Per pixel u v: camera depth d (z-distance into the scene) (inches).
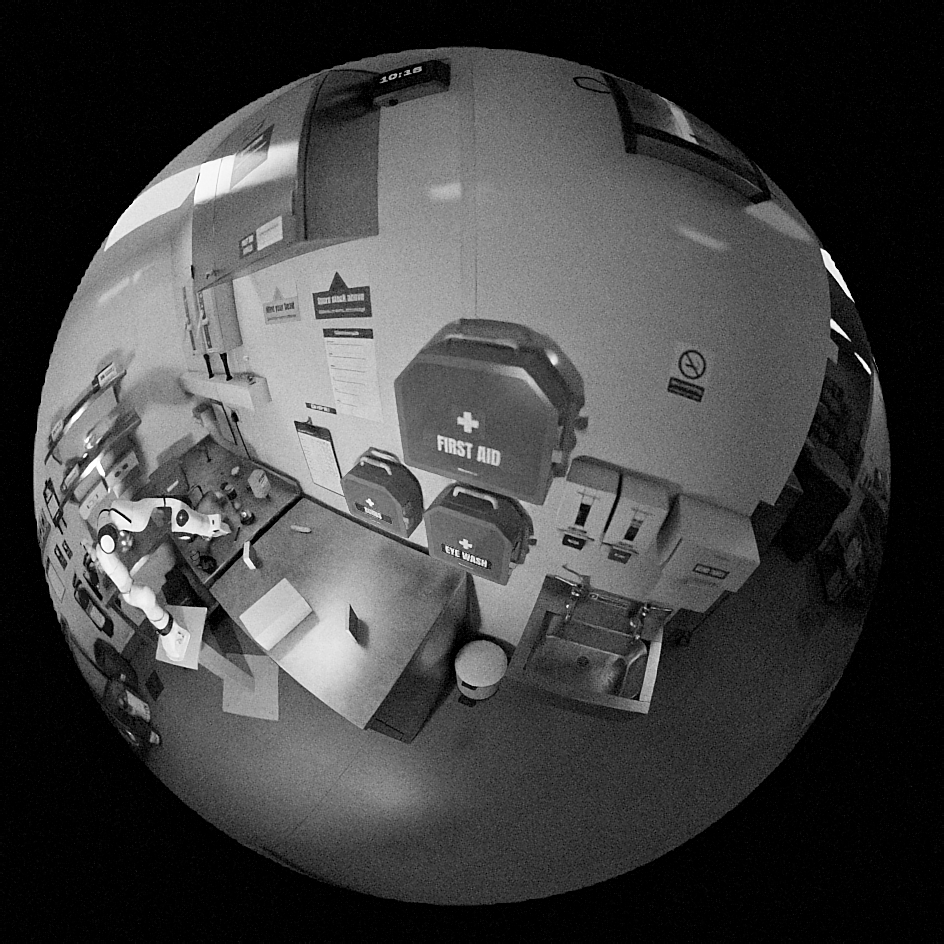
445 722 53.63
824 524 55.48
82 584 28.96
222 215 17.01
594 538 28.49
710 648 58.49
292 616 36.09
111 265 16.97
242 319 39.37
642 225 14.76
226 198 15.42
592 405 25.42
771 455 18.31
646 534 25.40
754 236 9.45
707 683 50.65
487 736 50.83
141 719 24.49
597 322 21.21
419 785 41.04
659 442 24.10
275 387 44.80
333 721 51.42
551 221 17.76
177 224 29.87
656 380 21.42
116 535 22.69
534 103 9.99
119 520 23.79
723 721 39.51
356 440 42.39
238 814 19.15
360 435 41.39
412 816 34.25
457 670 51.47
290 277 30.77
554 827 30.02
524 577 43.00
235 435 64.12
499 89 9.39
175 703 40.54
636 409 23.64
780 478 18.54
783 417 16.06
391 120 14.28
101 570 32.04
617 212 15.02
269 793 30.85
